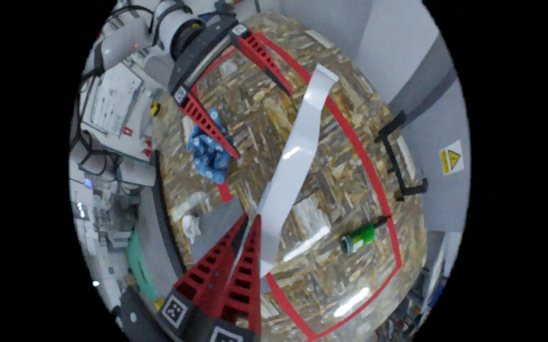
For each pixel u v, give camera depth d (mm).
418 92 271
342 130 345
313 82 120
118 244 1179
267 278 308
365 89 350
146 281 1361
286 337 235
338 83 375
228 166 393
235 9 869
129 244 1761
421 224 185
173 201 420
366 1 239
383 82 459
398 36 163
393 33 182
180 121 491
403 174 265
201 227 374
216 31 99
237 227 97
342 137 342
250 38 106
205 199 390
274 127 387
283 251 318
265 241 109
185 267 354
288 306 274
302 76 405
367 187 300
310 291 275
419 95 271
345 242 257
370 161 310
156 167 451
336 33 741
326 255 291
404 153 274
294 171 104
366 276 238
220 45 113
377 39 315
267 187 176
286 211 111
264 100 412
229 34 108
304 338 220
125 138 907
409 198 240
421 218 192
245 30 104
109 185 792
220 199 379
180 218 399
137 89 689
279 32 484
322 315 240
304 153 101
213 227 366
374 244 257
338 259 280
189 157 436
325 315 237
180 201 412
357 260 263
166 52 92
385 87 462
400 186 258
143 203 1681
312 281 282
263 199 154
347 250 245
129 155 1129
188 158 436
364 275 242
